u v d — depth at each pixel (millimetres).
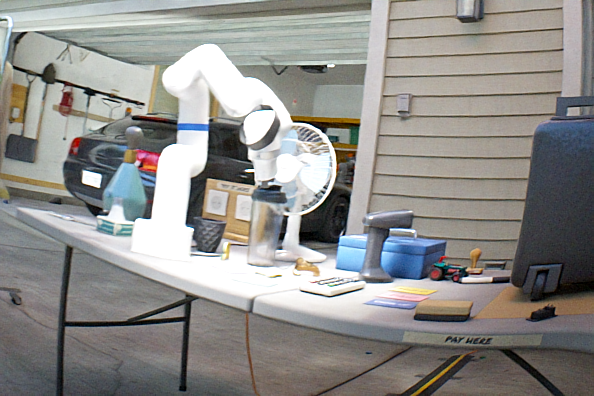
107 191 1708
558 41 2760
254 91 1394
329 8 3939
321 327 880
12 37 6715
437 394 1709
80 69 8067
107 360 1905
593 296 782
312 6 3995
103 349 2048
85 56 8056
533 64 2814
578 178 904
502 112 2840
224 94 1375
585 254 832
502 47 2954
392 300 1009
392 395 1764
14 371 1418
